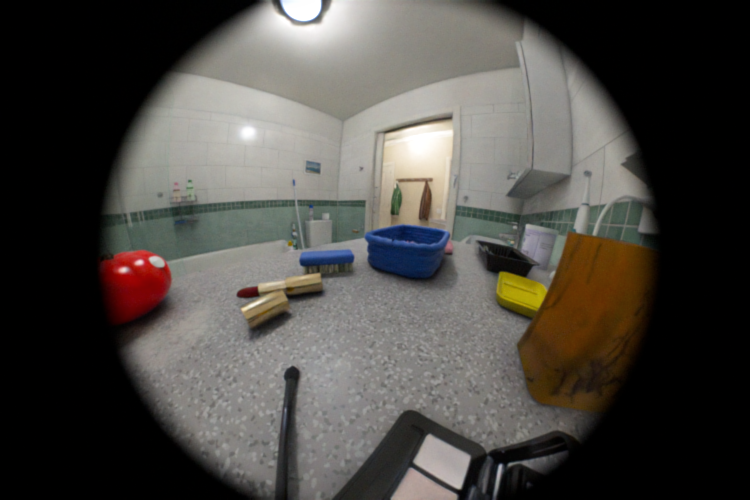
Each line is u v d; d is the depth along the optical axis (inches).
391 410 2.09
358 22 15.22
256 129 42.01
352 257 8.29
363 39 20.83
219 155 35.02
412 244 7.21
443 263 10.97
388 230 11.93
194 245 35.88
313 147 66.02
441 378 2.77
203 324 2.98
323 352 3.40
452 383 2.60
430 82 37.47
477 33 13.51
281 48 19.28
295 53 22.53
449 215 49.38
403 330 4.47
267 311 3.81
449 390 2.44
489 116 31.36
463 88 32.35
